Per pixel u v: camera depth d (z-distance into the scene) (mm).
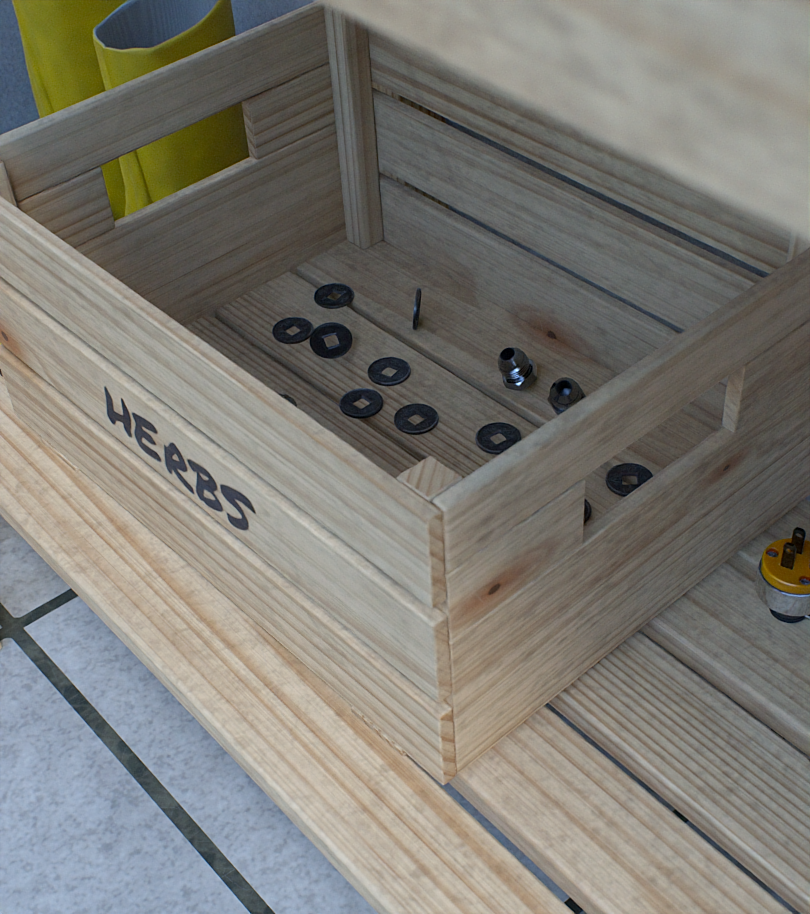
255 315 971
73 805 968
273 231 979
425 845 673
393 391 903
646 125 215
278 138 942
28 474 882
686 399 664
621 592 718
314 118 955
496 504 595
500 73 236
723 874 655
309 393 906
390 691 680
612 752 722
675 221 798
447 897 653
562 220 870
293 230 992
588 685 738
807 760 697
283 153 951
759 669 740
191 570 814
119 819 958
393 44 911
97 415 798
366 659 683
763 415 729
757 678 735
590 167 828
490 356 924
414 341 942
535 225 892
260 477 684
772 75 192
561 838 672
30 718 1024
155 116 867
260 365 930
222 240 951
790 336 705
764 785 688
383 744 717
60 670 1056
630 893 650
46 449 898
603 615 717
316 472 620
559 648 701
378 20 255
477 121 885
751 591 779
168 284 938
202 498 739
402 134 951
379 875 663
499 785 696
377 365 921
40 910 912
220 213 939
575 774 698
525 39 227
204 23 1097
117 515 850
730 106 201
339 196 1006
